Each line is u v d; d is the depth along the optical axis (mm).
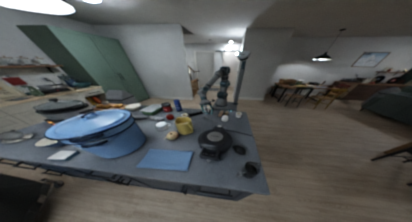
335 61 3414
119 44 2465
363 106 2907
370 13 1586
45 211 918
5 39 1480
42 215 894
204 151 581
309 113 2812
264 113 2766
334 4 1364
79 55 1848
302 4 1378
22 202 795
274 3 1367
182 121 802
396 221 898
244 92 3575
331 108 3155
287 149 1625
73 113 793
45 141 630
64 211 920
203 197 1032
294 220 892
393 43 2942
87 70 1971
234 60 4736
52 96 1590
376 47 3046
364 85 3433
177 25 2183
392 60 3220
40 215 894
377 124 2353
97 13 1761
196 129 834
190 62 5071
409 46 2948
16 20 1537
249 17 1806
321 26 2177
